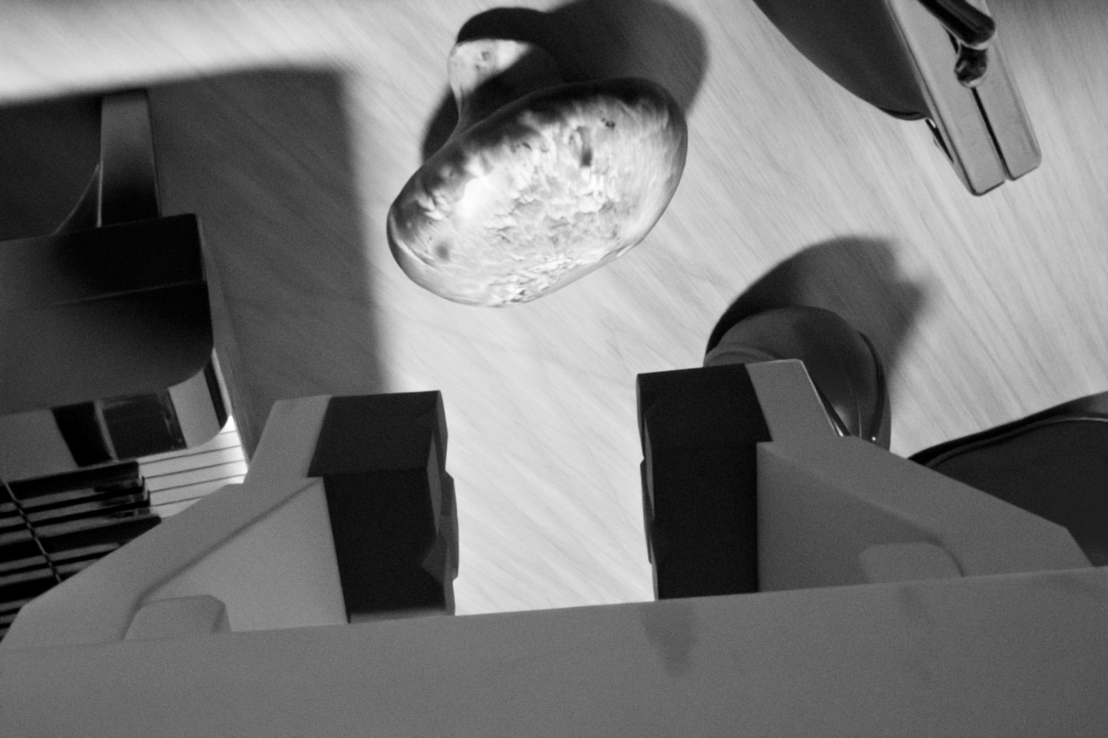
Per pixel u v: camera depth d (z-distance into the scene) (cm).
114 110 18.8
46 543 17.1
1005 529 8.3
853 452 9.6
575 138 17.8
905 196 25.2
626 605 6.7
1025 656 6.0
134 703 6.2
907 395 30.6
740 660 6.1
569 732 5.8
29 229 20.7
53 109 19.1
